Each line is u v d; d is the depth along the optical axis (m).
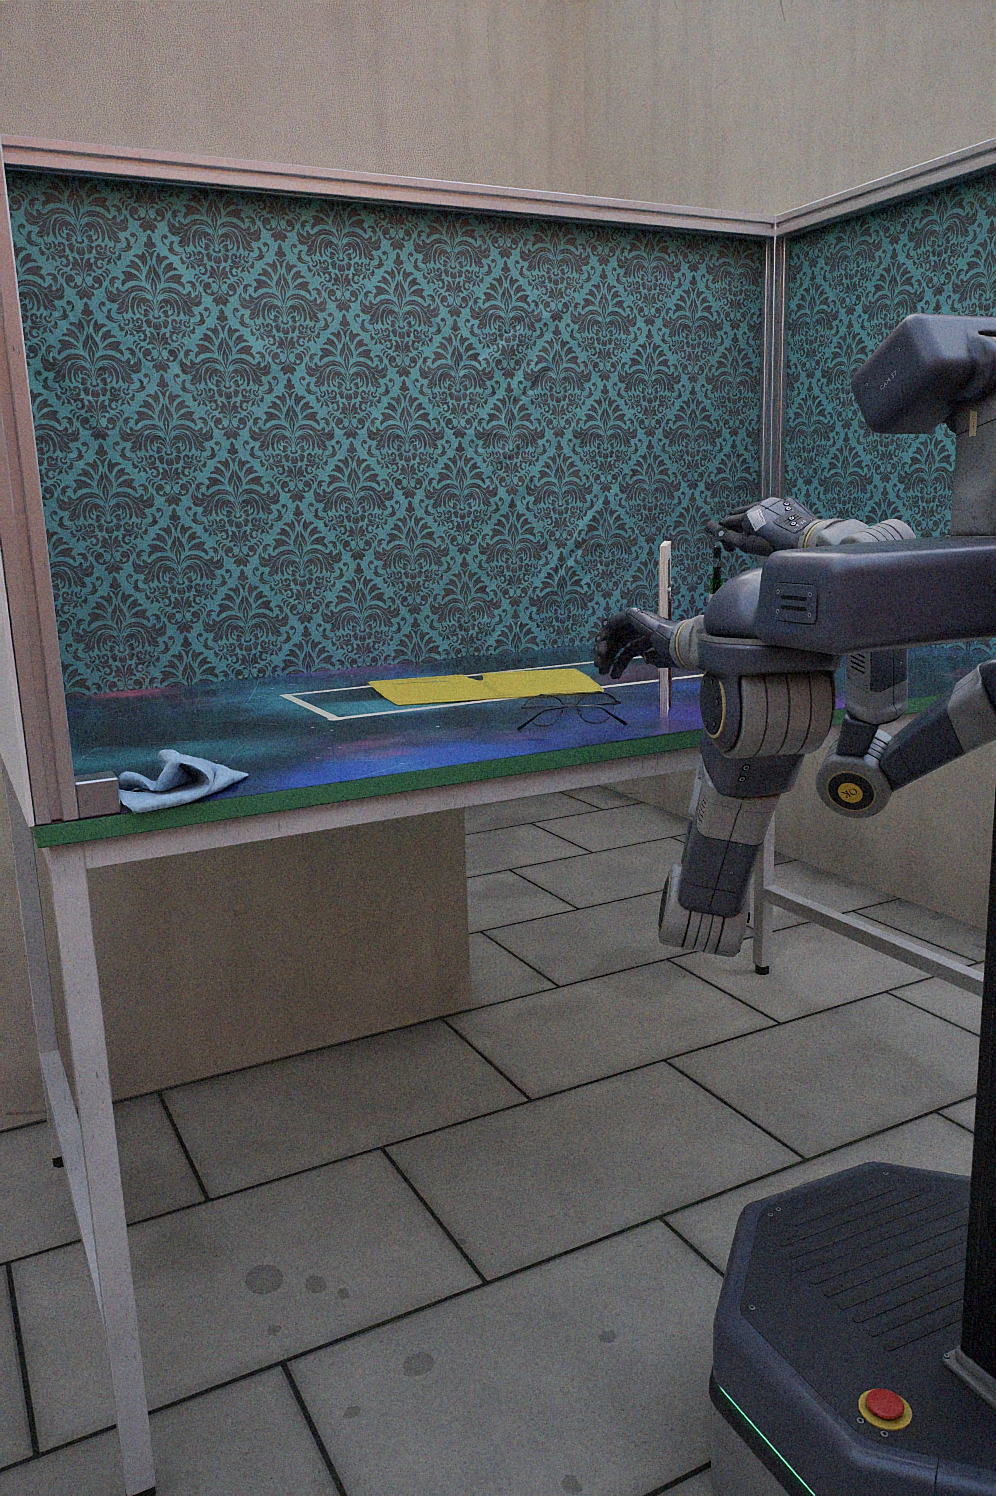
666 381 2.242
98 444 1.784
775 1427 1.093
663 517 2.294
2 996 2.003
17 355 0.992
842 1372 1.090
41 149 1.645
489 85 3.707
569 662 2.024
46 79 1.792
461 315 2.022
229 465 1.882
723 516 2.362
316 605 1.992
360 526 2.004
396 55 2.042
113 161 1.697
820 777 1.400
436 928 2.395
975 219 1.884
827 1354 1.114
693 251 2.218
